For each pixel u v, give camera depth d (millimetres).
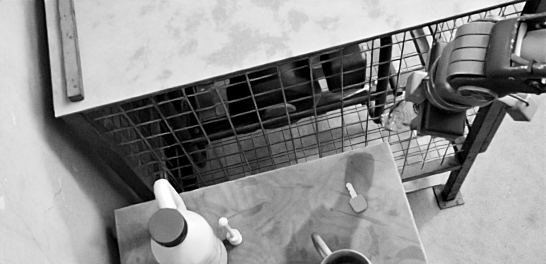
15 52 871
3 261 688
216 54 871
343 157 1034
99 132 967
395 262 957
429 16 857
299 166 1036
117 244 1119
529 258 1691
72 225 923
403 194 998
